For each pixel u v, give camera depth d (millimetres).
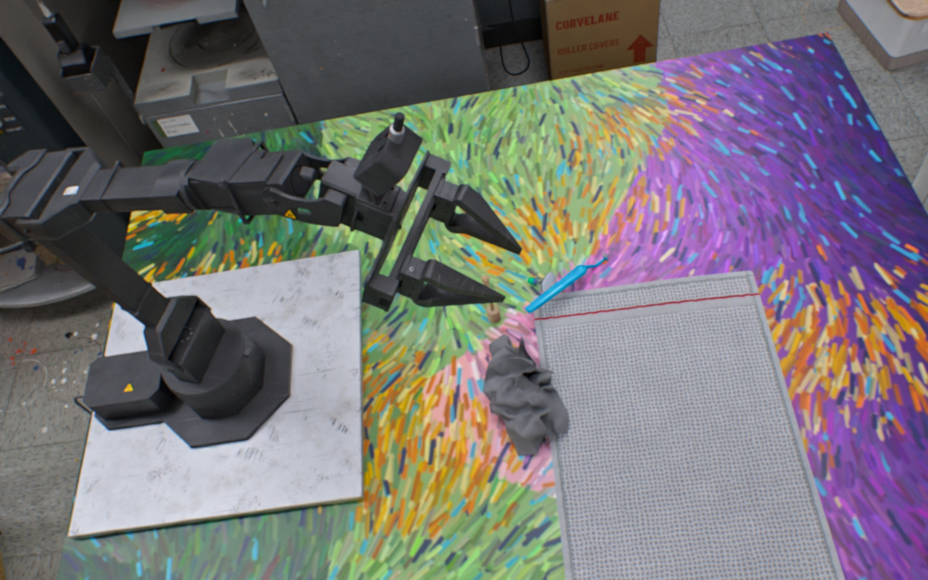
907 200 1172
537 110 1394
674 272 1164
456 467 1046
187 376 1051
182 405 1137
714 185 1242
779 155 1256
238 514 1044
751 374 1053
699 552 937
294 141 1444
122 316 1257
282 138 1453
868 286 1103
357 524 1022
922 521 922
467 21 1840
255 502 1046
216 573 1014
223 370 1073
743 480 976
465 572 968
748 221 1194
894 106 2346
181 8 1837
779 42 1397
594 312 1143
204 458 1094
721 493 972
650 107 1357
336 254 1262
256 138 1464
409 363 1145
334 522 1029
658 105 1356
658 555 942
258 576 1004
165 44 2093
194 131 2059
